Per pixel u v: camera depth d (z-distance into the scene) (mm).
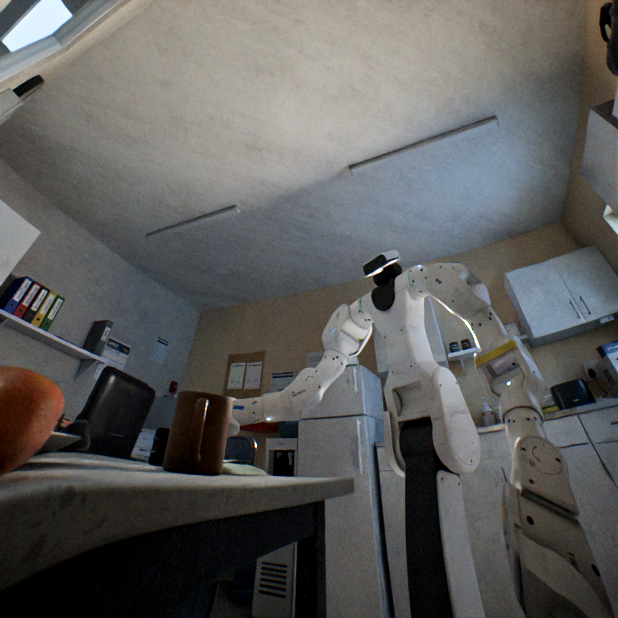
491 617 1099
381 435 2015
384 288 986
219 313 3943
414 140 2239
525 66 1860
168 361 3271
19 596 115
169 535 167
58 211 2718
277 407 806
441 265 837
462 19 1684
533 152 2323
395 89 1976
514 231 2995
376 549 1298
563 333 2050
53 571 123
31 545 101
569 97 1998
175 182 2489
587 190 2265
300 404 800
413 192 2588
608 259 2168
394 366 823
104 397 1254
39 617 118
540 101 2024
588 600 278
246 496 200
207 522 193
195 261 3259
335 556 1328
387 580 1284
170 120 2104
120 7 1080
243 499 196
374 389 2252
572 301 2095
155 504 142
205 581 176
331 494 302
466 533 498
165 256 3208
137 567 148
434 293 829
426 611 427
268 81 1933
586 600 277
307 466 1740
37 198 2549
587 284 2124
